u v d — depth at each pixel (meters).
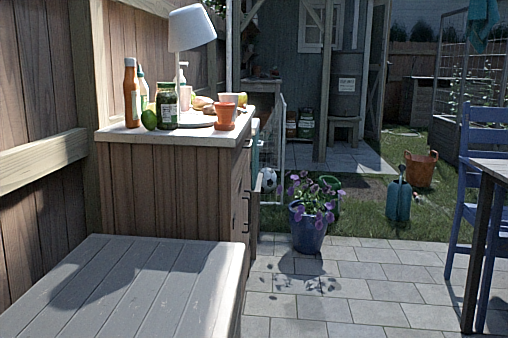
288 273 2.248
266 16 5.895
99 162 1.264
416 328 1.799
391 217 3.063
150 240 1.188
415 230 2.815
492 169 1.485
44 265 1.198
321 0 5.752
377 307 1.947
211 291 0.926
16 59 1.047
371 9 5.709
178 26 1.267
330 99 5.590
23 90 1.079
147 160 1.252
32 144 1.083
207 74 3.737
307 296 2.028
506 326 1.822
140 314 0.836
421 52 8.248
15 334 0.768
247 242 2.022
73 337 0.763
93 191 1.418
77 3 1.280
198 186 1.254
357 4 5.475
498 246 1.683
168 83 1.248
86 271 1.001
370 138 6.404
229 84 2.853
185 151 1.233
